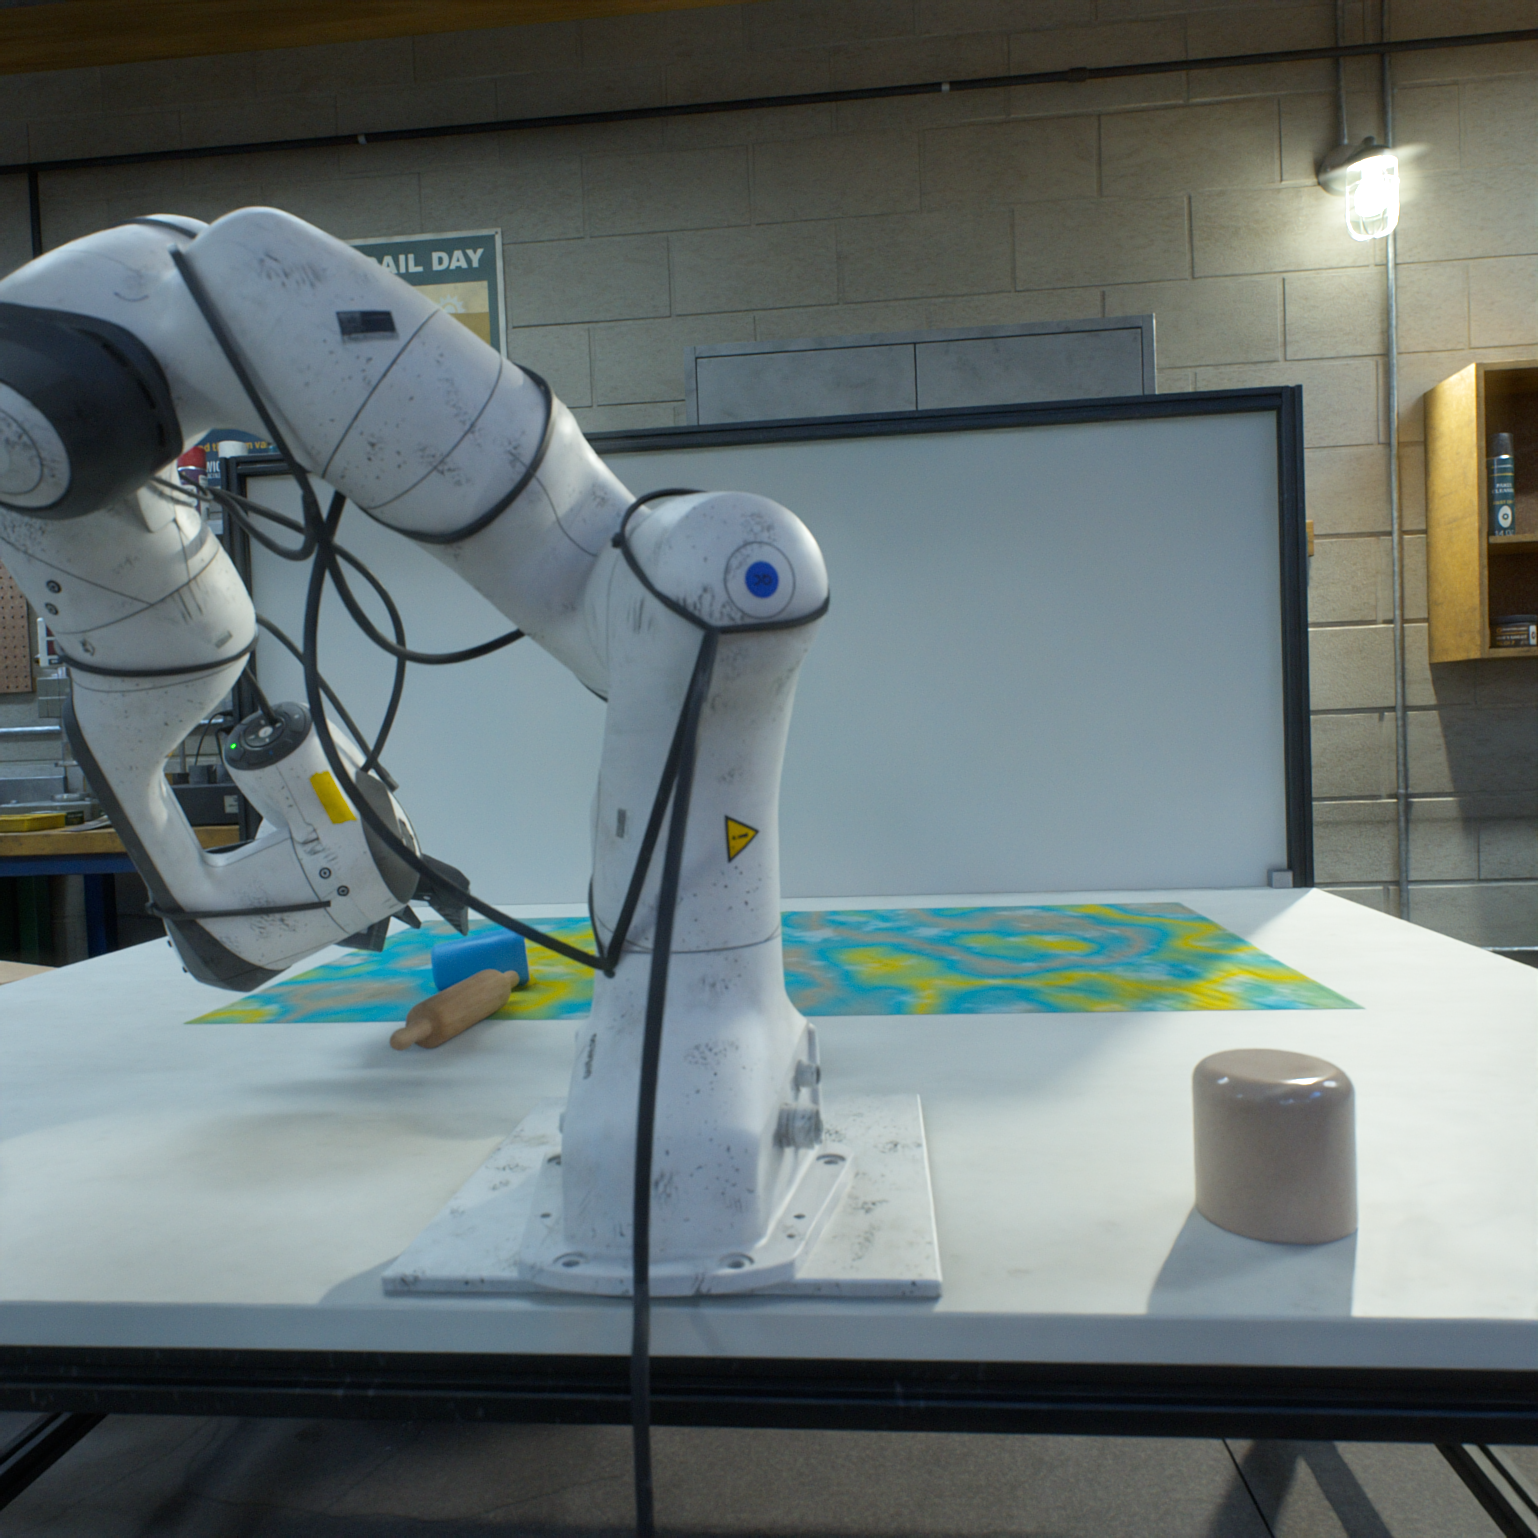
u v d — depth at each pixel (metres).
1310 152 2.607
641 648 0.578
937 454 1.779
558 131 2.757
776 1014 0.639
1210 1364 0.507
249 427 0.578
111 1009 1.210
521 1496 1.537
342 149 2.809
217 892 0.806
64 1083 0.940
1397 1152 0.684
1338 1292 0.522
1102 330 2.204
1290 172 2.613
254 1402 0.564
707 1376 0.541
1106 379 2.200
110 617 0.660
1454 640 2.506
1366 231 2.439
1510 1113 0.741
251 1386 0.566
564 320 2.771
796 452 1.800
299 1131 0.799
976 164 2.673
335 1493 1.558
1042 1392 0.534
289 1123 0.817
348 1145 0.767
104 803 0.738
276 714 0.853
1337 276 2.612
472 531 0.583
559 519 0.633
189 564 0.679
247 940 0.810
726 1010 0.615
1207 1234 0.586
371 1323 0.545
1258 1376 0.515
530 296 2.776
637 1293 0.503
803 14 2.696
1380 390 2.612
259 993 1.257
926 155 2.682
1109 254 2.654
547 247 2.768
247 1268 0.590
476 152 2.776
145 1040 1.072
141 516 0.650
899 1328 0.520
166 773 2.863
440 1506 1.523
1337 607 2.639
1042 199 2.663
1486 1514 1.431
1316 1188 0.568
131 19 2.800
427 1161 0.732
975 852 1.795
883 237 2.698
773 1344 0.526
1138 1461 1.559
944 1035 0.981
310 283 0.540
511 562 0.622
